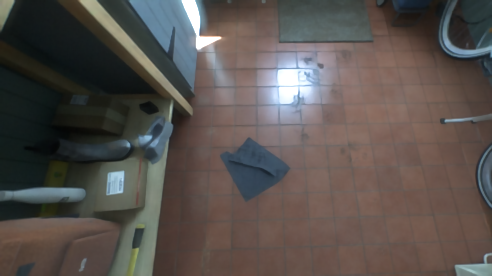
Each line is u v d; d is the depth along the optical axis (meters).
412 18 1.269
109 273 0.662
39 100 0.715
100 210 0.648
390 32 1.233
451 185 0.970
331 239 0.890
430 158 1.007
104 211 0.717
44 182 0.691
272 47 1.182
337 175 0.973
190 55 0.975
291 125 1.043
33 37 0.652
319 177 0.968
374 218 0.920
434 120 1.068
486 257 0.871
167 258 0.856
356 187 0.958
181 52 0.872
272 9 1.267
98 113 0.716
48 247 0.450
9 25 0.605
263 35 1.206
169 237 0.880
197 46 1.167
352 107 1.080
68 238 0.499
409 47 1.203
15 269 0.394
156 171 0.761
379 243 0.890
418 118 1.070
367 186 0.961
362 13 1.264
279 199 0.935
